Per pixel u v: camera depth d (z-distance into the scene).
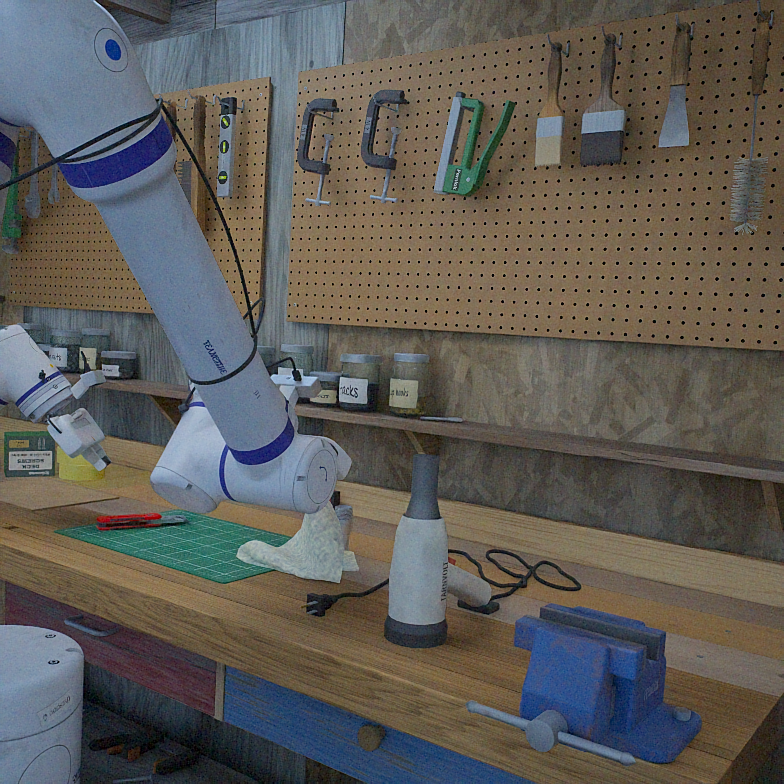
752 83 1.406
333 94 1.969
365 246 1.930
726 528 1.523
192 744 2.334
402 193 1.869
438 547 1.152
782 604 1.417
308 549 1.478
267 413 1.077
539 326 1.693
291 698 1.283
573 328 1.653
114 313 2.472
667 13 1.536
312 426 2.061
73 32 0.764
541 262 1.687
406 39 1.878
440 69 1.806
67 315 2.599
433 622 1.156
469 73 1.767
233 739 2.244
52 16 0.760
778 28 1.432
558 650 0.854
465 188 1.708
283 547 1.546
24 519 1.715
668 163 1.541
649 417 1.596
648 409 1.597
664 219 1.548
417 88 1.840
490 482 1.790
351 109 1.941
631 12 1.594
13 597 1.695
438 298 1.824
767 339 1.455
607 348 1.639
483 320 1.764
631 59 1.574
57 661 0.718
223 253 2.184
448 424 1.728
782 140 1.433
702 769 0.865
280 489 1.124
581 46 1.628
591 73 1.619
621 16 1.605
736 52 1.471
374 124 1.839
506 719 0.842
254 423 1.071
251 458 1.107
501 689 1.031
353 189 1.944
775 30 1.435
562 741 0.809
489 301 1.755
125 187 0.844
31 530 1.634
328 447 1.162
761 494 1.488
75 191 0.862
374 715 1.069
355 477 1.992
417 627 1.149
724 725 0.969
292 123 2.071
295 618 1.236
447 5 1.817
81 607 1.404
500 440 1.621
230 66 2.183
